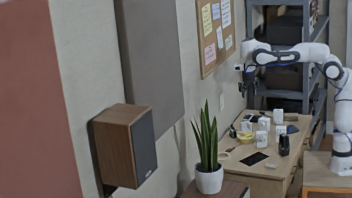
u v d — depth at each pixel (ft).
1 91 4.110
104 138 5.536
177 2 7.643
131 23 6.088
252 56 8.284
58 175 4.959
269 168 8.640
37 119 4.589
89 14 5.482
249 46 8.441
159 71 6.934
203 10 8.562
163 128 7.215
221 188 7.941
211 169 7.776
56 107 4.847
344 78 8.156
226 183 8.077
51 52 4.699
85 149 5.640
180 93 7.685
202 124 7.371
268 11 12.456
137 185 5.624
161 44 6.919
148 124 5.714
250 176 8.701
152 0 6.551
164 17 6.933
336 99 8.414
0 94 4.102
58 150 4.930
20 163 4.406
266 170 8.610
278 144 9.059
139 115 5.540
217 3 9.202
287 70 11.555
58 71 4.828
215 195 7.755
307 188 8.568
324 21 13.216
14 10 4.165
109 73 5.989
